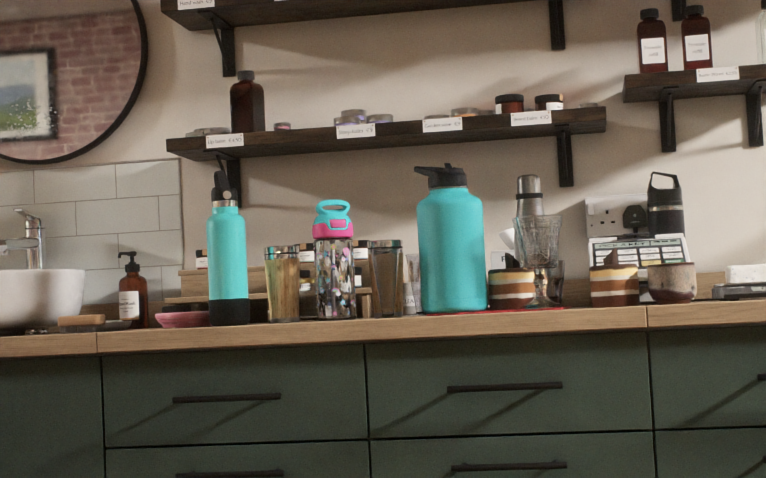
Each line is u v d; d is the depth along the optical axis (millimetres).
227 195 2348
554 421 2213
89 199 2907
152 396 2337
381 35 2814
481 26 2778
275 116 2845
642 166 2704
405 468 2252
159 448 2330
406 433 2255
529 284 2308
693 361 2180
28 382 2379
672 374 2184
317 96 2831
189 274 2728
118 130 2905
